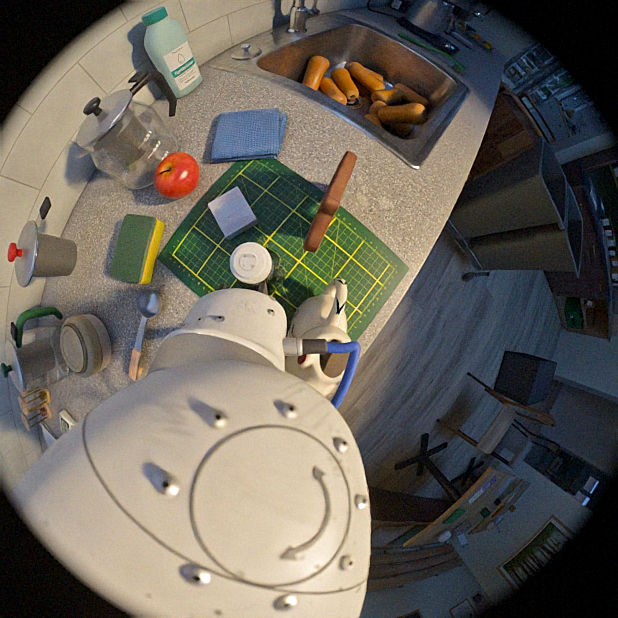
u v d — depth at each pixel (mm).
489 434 924
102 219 241
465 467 1514
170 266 262
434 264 1248
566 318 1401
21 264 101
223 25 145
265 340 114
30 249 104
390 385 1288
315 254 279
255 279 174
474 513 675
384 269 290
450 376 1339
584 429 900
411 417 1334
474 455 1507
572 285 1057
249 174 261
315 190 272
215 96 239
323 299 237
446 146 286
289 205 270
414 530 947
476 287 1301
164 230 258
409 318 1260
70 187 190
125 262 226
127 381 269
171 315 270
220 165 257
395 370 1281
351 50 339
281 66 290
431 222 294
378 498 1221
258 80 242
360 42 298
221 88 238
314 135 265
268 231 271
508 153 741
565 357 1359
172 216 258
